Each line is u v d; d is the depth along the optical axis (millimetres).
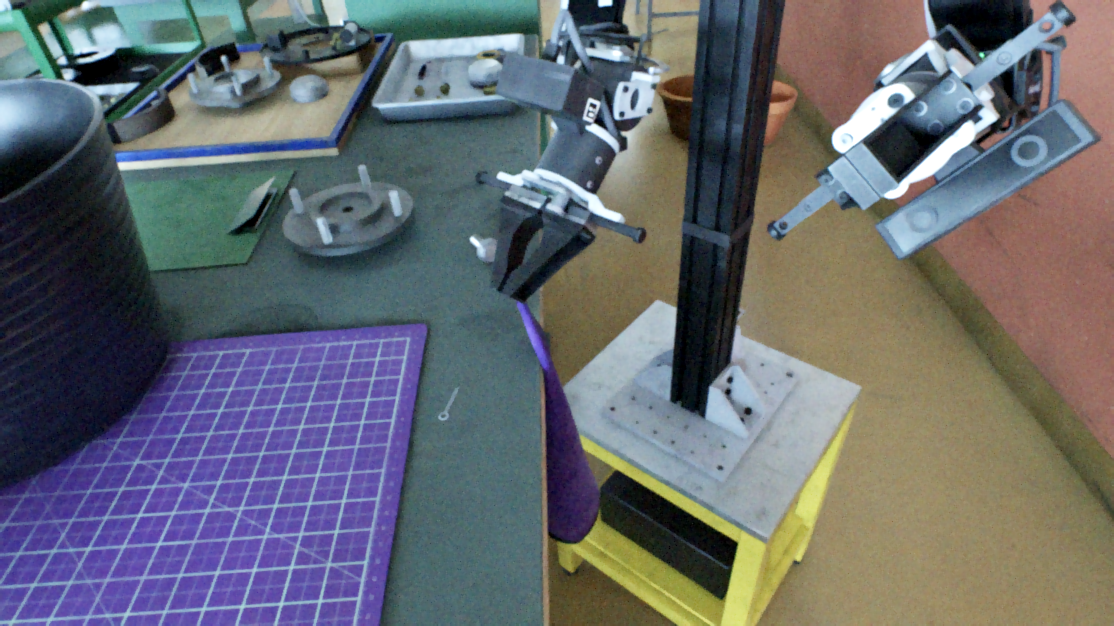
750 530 818
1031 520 1311
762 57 637
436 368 593
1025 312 1520
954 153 404
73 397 500
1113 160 1249
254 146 937
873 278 1946
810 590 1227
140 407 570
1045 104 1416
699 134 702
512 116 1024
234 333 647
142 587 438
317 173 909
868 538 1302
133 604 429
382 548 452
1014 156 384
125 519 481
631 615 1211
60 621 423
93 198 477
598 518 1203
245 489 497
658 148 2690
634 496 1118
